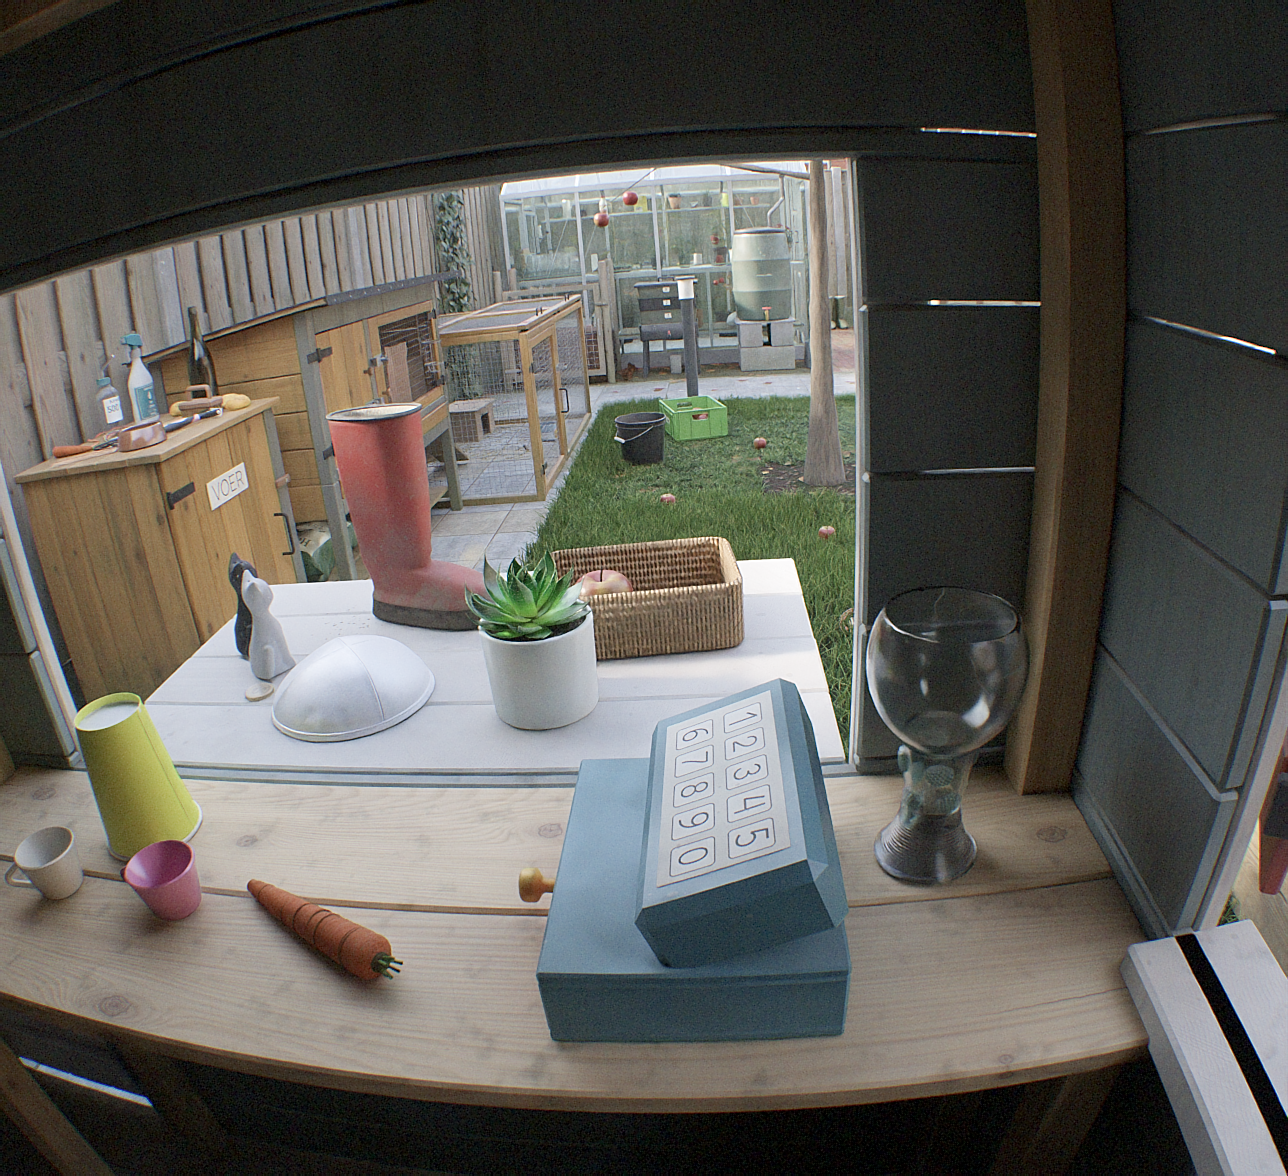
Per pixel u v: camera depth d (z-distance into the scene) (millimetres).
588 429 4901
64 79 461
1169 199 379
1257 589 347
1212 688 385
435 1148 901
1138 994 392
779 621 900
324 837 608
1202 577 395
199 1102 907
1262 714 355
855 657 629
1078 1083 397
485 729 744
